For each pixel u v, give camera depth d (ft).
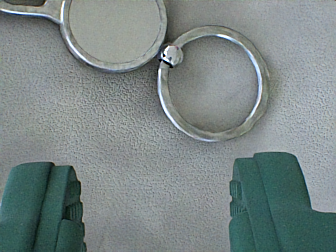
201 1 0.832
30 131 0.778
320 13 0.863
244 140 0.829
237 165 0.473
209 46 0.829
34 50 0.786
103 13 0.788
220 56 0.831
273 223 0.412
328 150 0.850
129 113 0.803
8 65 0.779
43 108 0.783
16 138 0.774
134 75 0.808
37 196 0.443
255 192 0.440
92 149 0.791
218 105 0.826
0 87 0.775
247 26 0.841
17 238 0.402
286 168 0.461
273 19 0.849
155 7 0.800
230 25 0.837
